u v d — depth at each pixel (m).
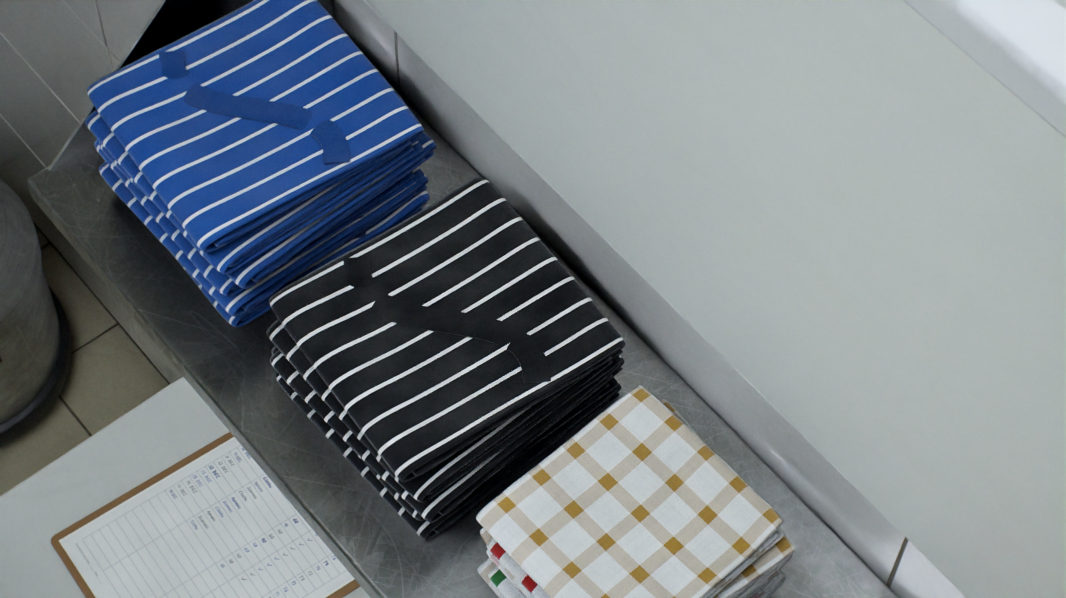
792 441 1.557
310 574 2.111
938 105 1.162
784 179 1.347
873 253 1.308
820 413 1.492
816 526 1.579
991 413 1.301
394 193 1.687
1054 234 1.141
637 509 1.466
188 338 1.658
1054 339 1.198
